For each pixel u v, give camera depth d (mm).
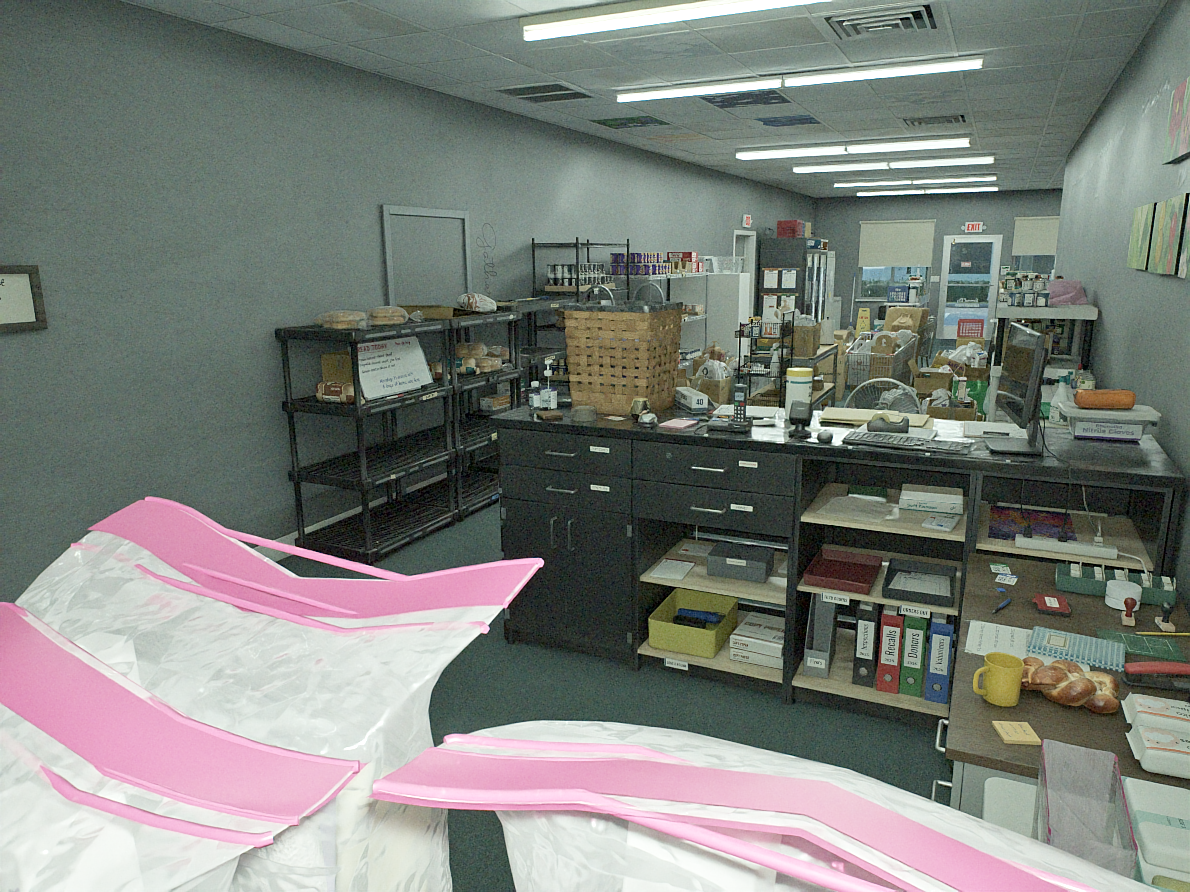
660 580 3497
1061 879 209
